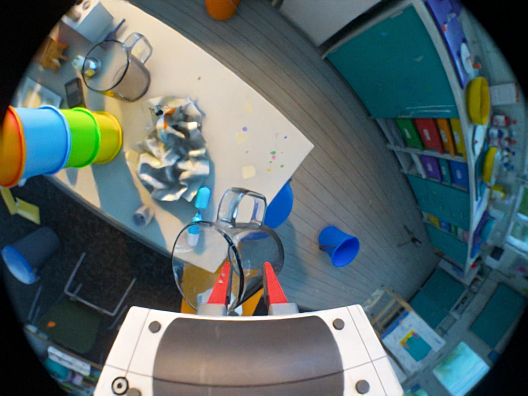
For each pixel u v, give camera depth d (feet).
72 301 2.134
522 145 1.754
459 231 4.329
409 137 3.378
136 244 3.476
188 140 0.981
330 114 3.687
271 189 1.249
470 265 5.144
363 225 5.195
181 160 0.988
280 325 0.191
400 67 2.017
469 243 3.966
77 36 0.503
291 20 2.651
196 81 0.878
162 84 0.826
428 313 8.021
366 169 4.488
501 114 1.884
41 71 0.477
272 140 1.132
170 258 3.822
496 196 3.055
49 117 0.341
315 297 5.816
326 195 4.396
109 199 0.947
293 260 4.847
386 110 3.164
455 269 6.276
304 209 4.354
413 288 9.139
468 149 2.039
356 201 4.762
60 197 2.554
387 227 5.651
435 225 5.607
